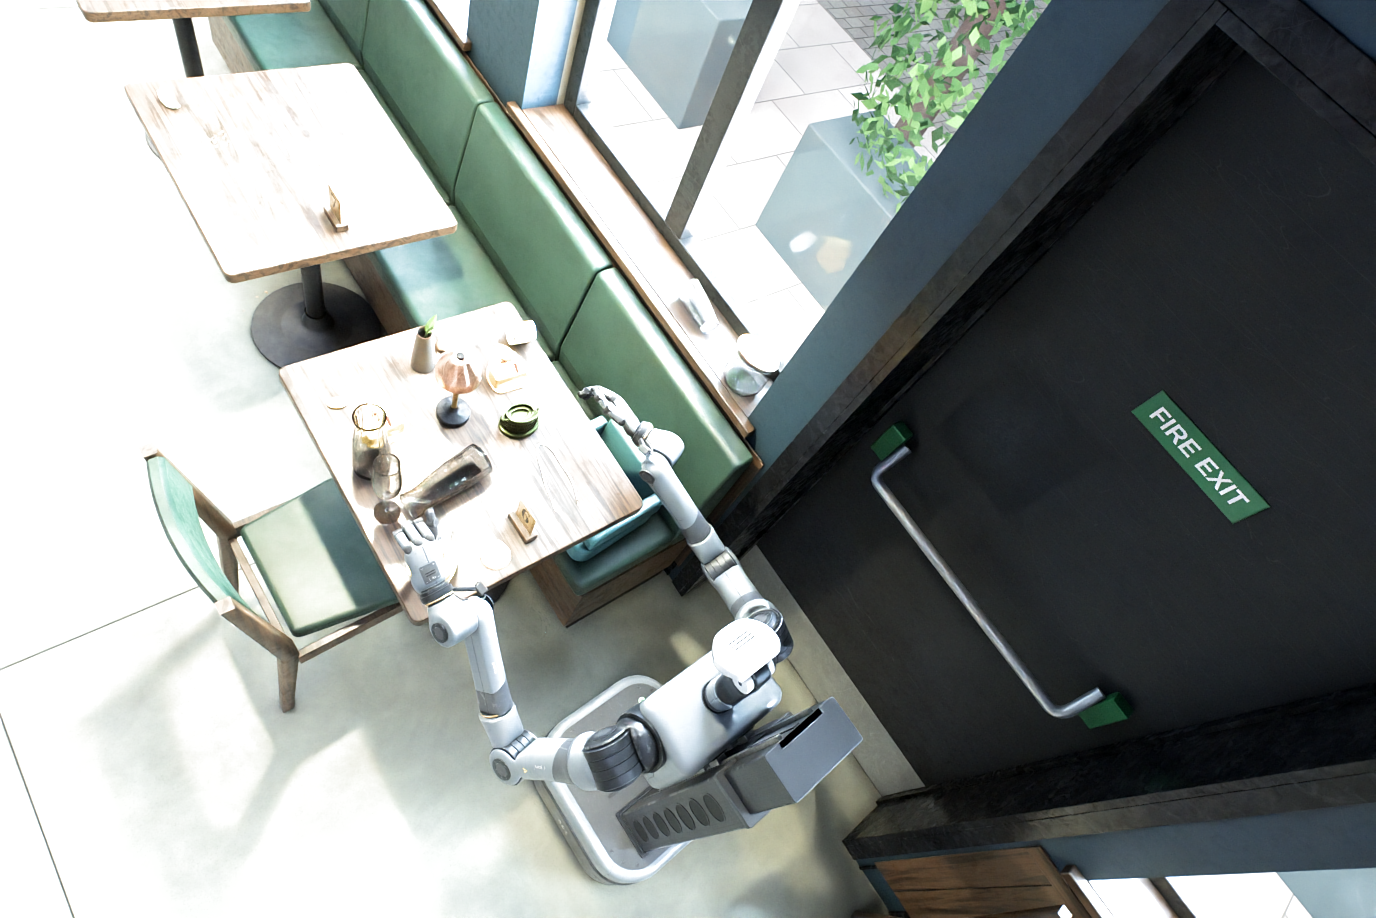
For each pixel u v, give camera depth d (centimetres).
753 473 202.4
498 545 168.7
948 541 185.3
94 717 190.4
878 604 214.5
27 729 184.8
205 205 187.6
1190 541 139.5
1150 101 103.7
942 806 207.5
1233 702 144.4
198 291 257.7
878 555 206.9
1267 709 138.9
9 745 182.2
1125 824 148.7
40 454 216.2
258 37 262.2
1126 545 149.5
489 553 167.0
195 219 184.9
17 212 249.9
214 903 180.5
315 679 211.3
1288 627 131.8
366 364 180.8
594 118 228.6
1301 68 88.1
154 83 201.0
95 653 197.1
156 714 195.0
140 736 191.6
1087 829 156.9
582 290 216.1
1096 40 103.6
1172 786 138.7
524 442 184.7
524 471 180.8
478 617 151.1
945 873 201.9
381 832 198.7
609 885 210.4
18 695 187.5
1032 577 169.9
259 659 209.1
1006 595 177.5
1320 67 86.8
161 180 274.5
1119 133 107.7
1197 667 147.5
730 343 206.9
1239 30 91.1
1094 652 164.5
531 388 193.2
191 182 189.6
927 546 178.9
